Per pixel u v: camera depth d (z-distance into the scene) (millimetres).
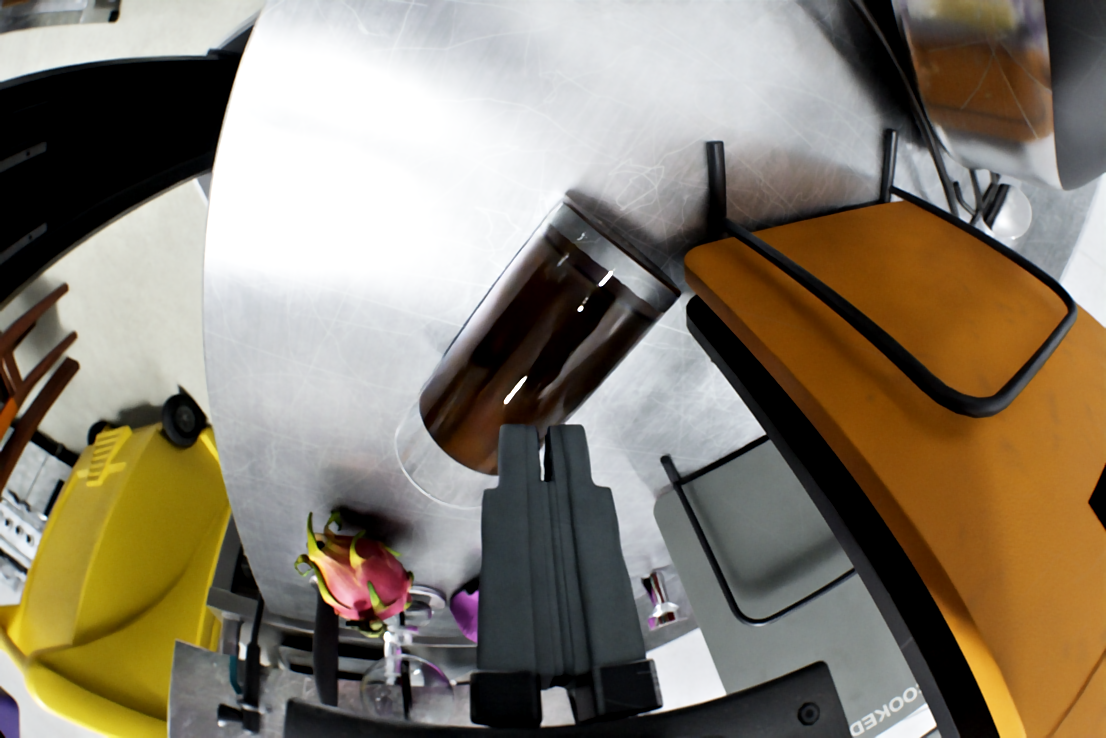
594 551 77
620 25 119
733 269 158
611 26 119
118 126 191
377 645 536
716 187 164
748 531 267
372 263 157
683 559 274
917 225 160
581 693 61
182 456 931
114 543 494
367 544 255
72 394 796
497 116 134
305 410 195
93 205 201
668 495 321
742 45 129
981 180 201
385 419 213
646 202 170
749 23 122
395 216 148
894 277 131
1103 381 51
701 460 319
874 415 88
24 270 108
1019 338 85
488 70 122
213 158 459
